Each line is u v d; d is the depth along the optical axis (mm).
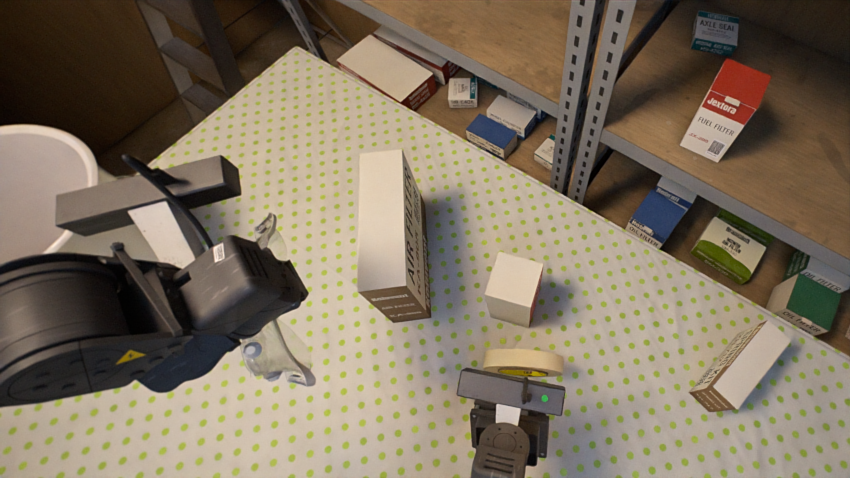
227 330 340
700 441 741
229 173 379
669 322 826
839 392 780
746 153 817
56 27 1569
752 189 784
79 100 1726
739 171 800
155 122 1964
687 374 787
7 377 244
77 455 714
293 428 735
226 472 707
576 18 664
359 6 988
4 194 720
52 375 262
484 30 936
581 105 844
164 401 749
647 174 1291
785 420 759
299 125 996
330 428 736
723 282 1156
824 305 1017
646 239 1140
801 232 751
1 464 708
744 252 1139
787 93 881
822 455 738
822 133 841
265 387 761
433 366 782
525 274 701
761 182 791
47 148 693
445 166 959
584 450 732
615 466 723
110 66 1750
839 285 1043
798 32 940
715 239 1153
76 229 358
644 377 783
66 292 273
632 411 759
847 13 863
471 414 595
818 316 1005
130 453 716
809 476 724
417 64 1346
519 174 954
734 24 918
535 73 887
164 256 374
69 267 281
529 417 588
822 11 884
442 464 718
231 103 1018
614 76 711
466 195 929
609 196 1257
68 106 1709
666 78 890
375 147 976
